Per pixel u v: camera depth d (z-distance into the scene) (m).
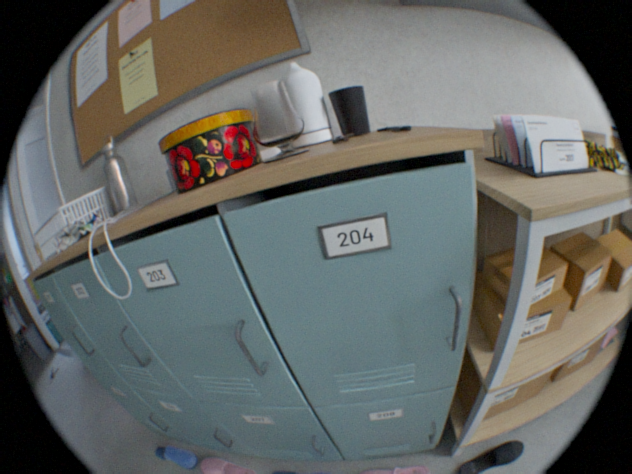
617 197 0.183
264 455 0.682
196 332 0.399
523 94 0.458
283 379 0.432
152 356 0.463
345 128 0.475
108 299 0.401
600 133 0.408
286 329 0.371
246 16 0.441
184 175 0.318
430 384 0.415
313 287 0.333
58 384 1.134
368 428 0.510
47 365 1.372
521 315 0.295
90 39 0.398
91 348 0.527
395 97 0.529
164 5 0.397
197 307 0.371
